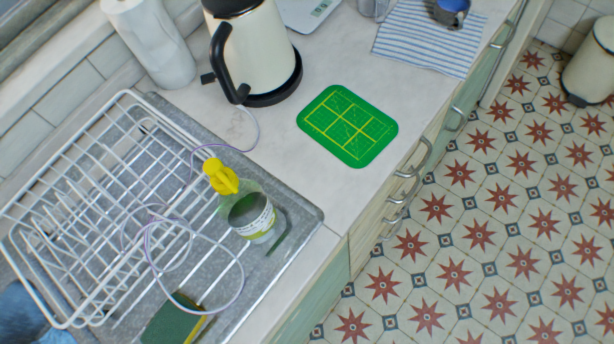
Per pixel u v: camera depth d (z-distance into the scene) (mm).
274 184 670
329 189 655
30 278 650
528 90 1715
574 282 1322
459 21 729
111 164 741
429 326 1334
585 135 1576
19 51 654
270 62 673
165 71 749
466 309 1341
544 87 1712
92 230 685
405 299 1387
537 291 1330
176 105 786
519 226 1446
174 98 795
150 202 695
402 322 1353
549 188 1496
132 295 620
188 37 874
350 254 979
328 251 608
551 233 1415
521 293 1336
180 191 697
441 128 1065
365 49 786
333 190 653
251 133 729
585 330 1242
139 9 614
